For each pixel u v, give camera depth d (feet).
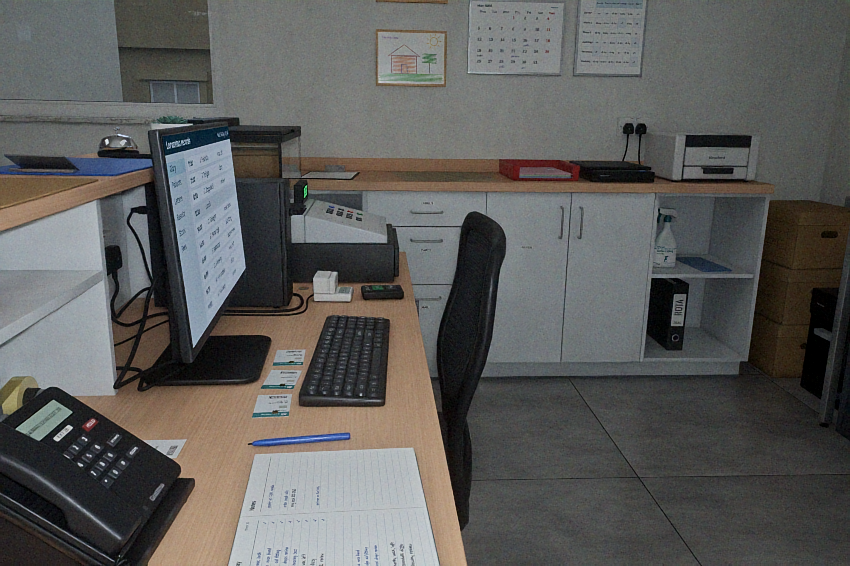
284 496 2.716
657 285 11.193
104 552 2.246
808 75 11.208
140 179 4.054
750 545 6.691
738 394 10.245
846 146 11.067
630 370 10.777
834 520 7.134
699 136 9.923
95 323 3.647
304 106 10.792
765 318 11.037
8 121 10.560
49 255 3.546
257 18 10.443
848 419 8.885
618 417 9.400
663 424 9.217
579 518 7.067
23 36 12.723
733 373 10.907
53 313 3.619
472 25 10.628
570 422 9.223
